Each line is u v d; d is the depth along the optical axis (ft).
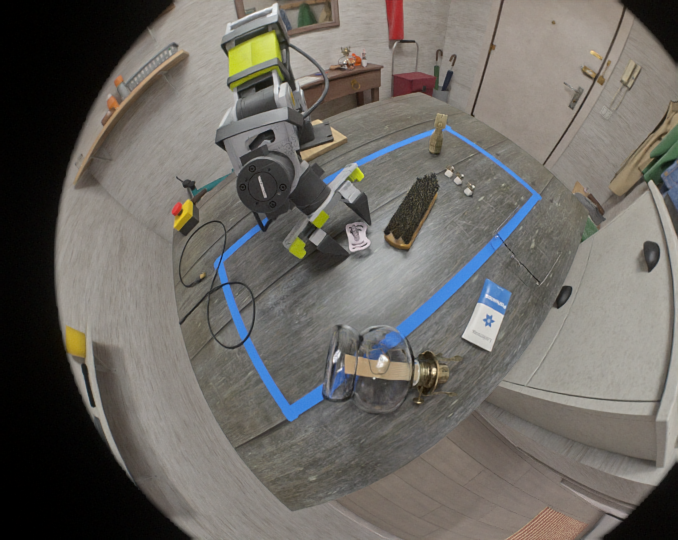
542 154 3.995
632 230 0.842
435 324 0.934
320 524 0.941
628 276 0.705
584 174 3.223
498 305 0.912
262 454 0.561
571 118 2.580
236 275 0.982
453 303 0.978
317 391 0.774
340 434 0.690
